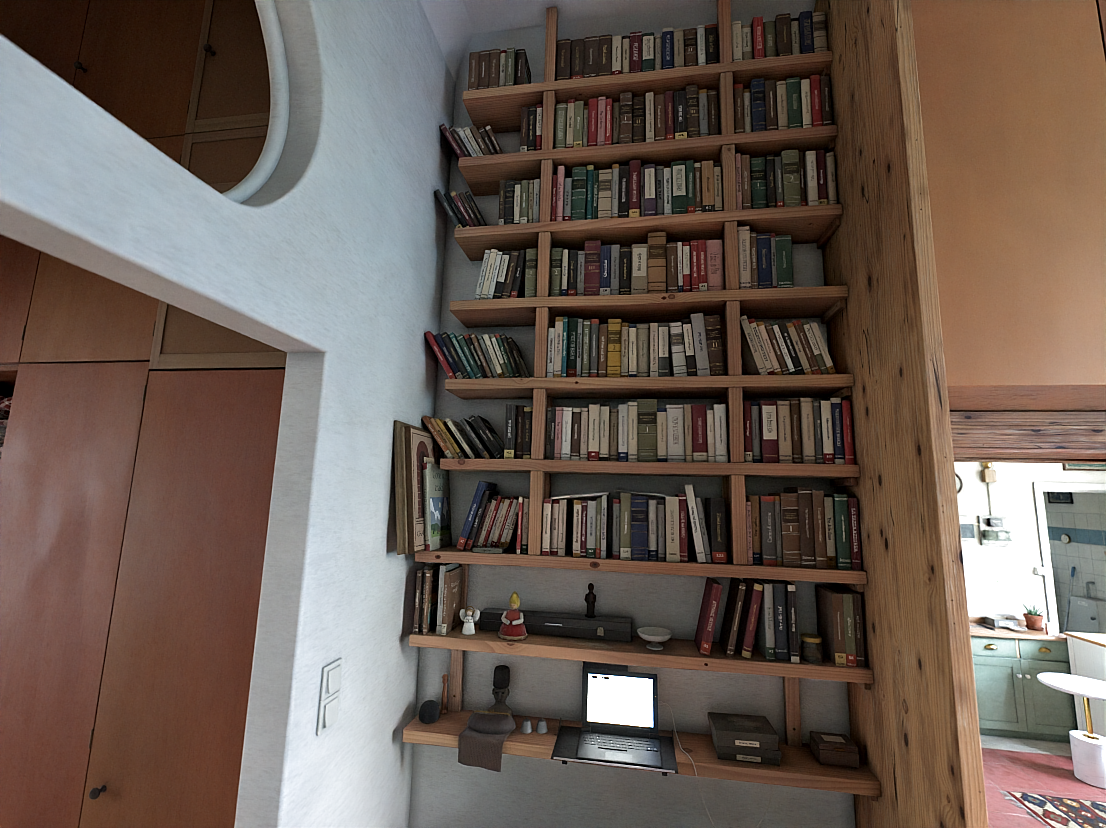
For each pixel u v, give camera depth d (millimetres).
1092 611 4874
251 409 1448
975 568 4493
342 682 1366
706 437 1640
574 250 1816
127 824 1315
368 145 1491
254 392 1456
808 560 1534
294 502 1240
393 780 1661
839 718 1611
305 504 1234
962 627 1101
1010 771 3495
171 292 915
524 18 2030
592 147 1846
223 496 1419
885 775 1375
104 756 1355
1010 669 4040
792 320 1829
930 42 1418
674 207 1777
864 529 1504
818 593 1616
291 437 1269
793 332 1649
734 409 1623
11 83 634
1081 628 4992
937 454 1162
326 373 1290
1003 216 1314
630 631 1671
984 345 1273
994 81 1372
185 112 1663
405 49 1730
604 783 1692
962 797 1055
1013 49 1377
